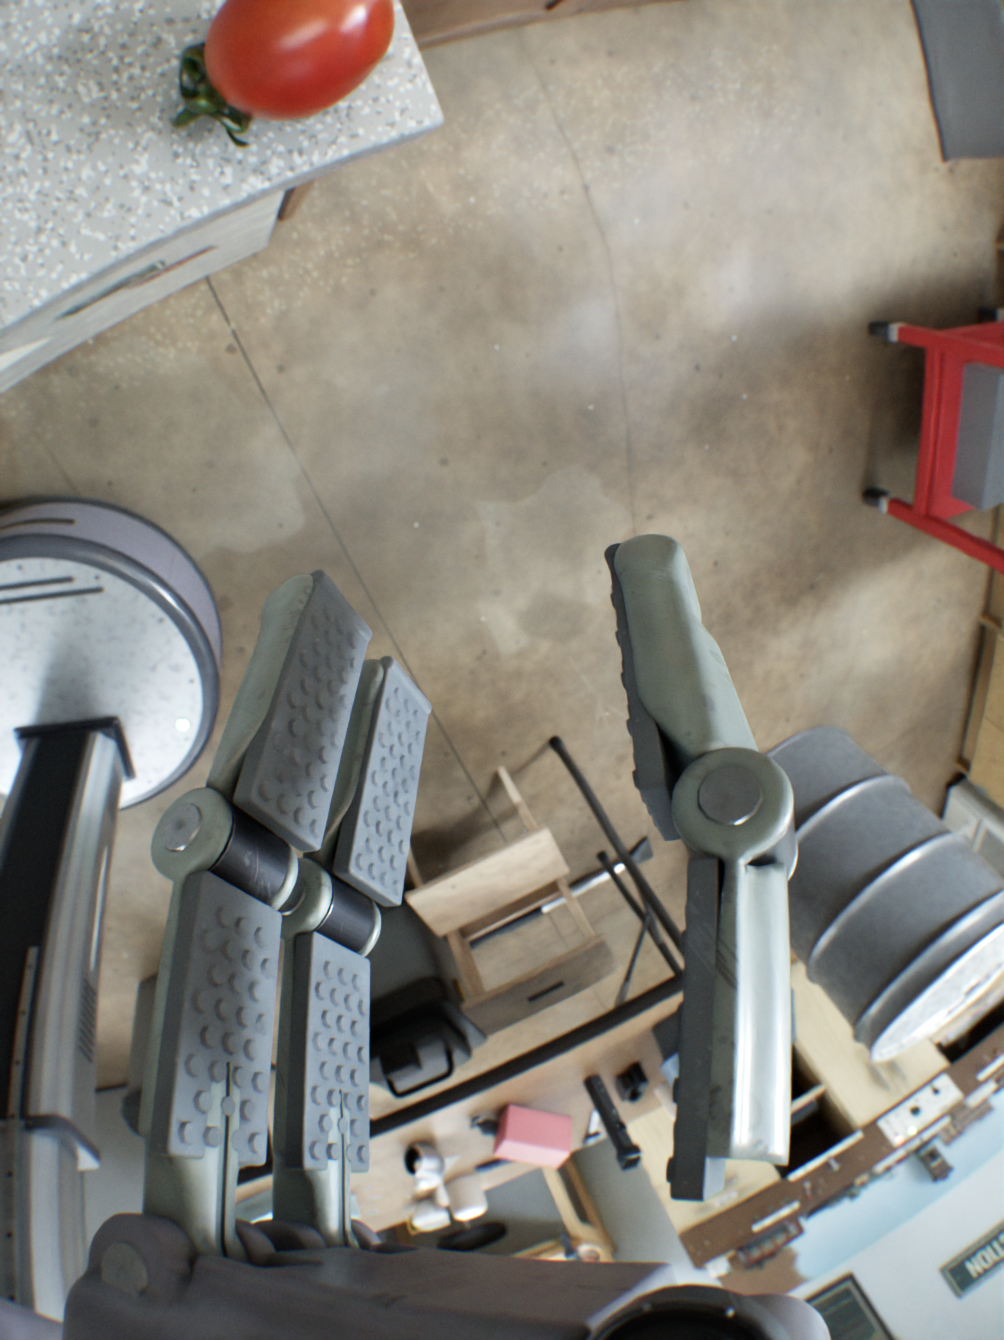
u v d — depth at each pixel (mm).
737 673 1811
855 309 1348
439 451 1223
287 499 1170
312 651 114
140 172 201
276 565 1226
